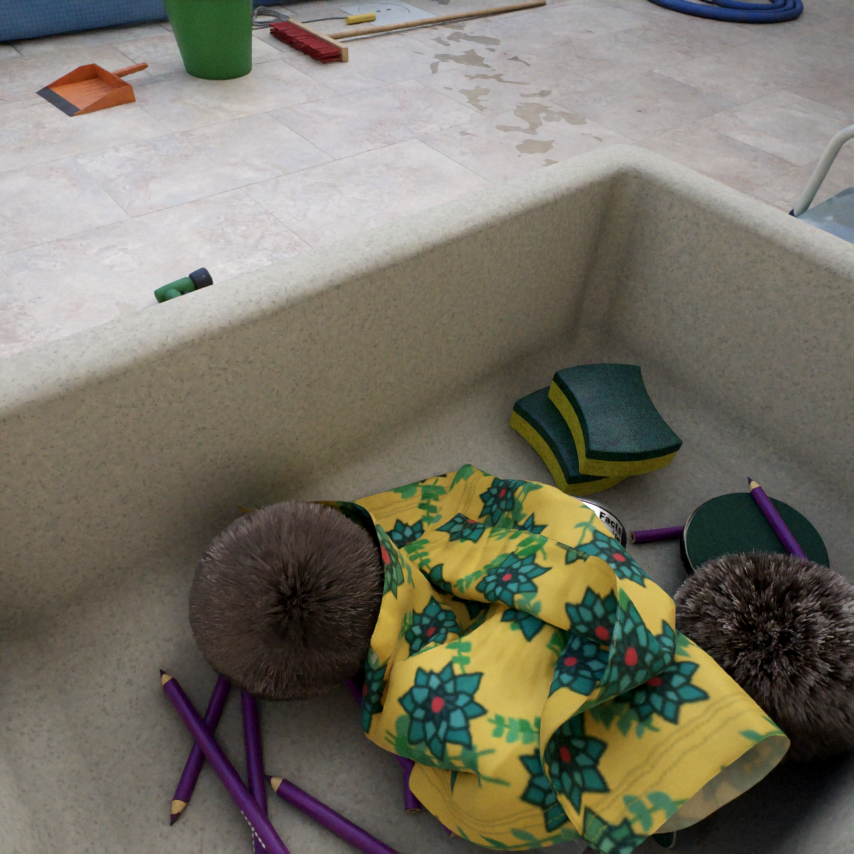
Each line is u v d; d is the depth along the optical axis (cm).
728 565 33.7
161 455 34.9
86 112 198.1
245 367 35.3
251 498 41.7
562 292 52.1
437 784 31.6
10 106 198.3
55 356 30.1
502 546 38.7
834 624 30.1
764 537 41.3
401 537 43.9
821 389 44.1
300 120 204.2
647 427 45.2
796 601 31.6
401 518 44.9
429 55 253.6
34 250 146.8
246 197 169.0
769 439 48.5
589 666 30.1
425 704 30.4
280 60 239.8
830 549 45.4
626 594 28.2
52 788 31.1
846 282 40.2
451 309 44.1
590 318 56.5
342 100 217.4
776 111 235.0
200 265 146.7
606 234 51.2
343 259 37.1
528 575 34.2
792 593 31.5
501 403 52.6
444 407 49.8
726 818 32.9
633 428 45.0
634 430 44.9
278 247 153.8
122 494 34.7
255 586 30.6
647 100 234.6
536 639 31.8
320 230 160.1
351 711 36.2
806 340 43.5
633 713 28.6
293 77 228.9
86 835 30.3
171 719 35.1
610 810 26.8
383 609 33.0
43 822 29.5
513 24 288.7
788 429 47.1
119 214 159.5
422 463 48.5
